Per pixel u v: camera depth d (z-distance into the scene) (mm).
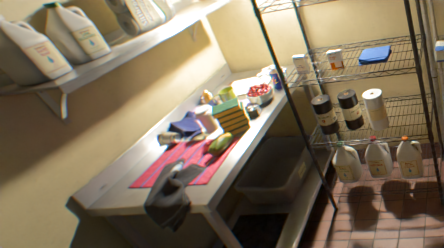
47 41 1114
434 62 1719
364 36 2160
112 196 1358
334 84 2351
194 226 1863
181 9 1889
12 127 1143
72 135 1305
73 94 1323
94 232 1345
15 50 1040
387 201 2333
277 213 2103
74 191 1292
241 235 1983
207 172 1397
